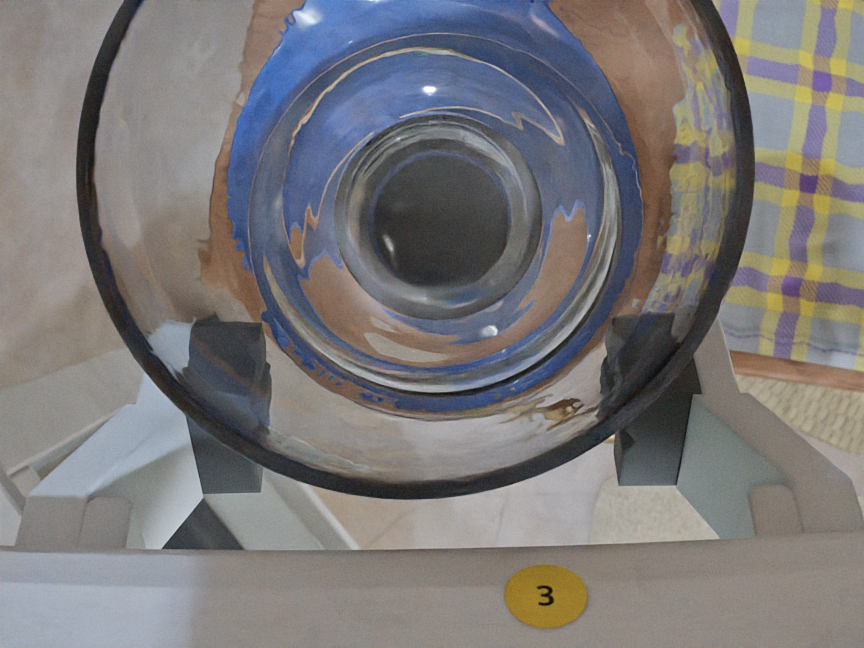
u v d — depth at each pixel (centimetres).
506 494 126.9
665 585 12.5
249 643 12.0
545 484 126.9
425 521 126.8
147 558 12.9
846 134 41.5
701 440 16.1
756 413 15.6
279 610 12.3
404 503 126.6
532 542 127.2
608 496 126.7
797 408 72.9
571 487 127.0
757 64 41.3
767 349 41.8
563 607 12.3
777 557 12.8
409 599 12.4
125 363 80.3
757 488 14.5
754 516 14.2
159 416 15.7
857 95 41.5
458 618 12.3
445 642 12.0
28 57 122.9
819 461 14.8
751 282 41.7
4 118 123.2
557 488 127.0
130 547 14.2
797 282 41.7
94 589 12.5
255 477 16.9
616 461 17.2
